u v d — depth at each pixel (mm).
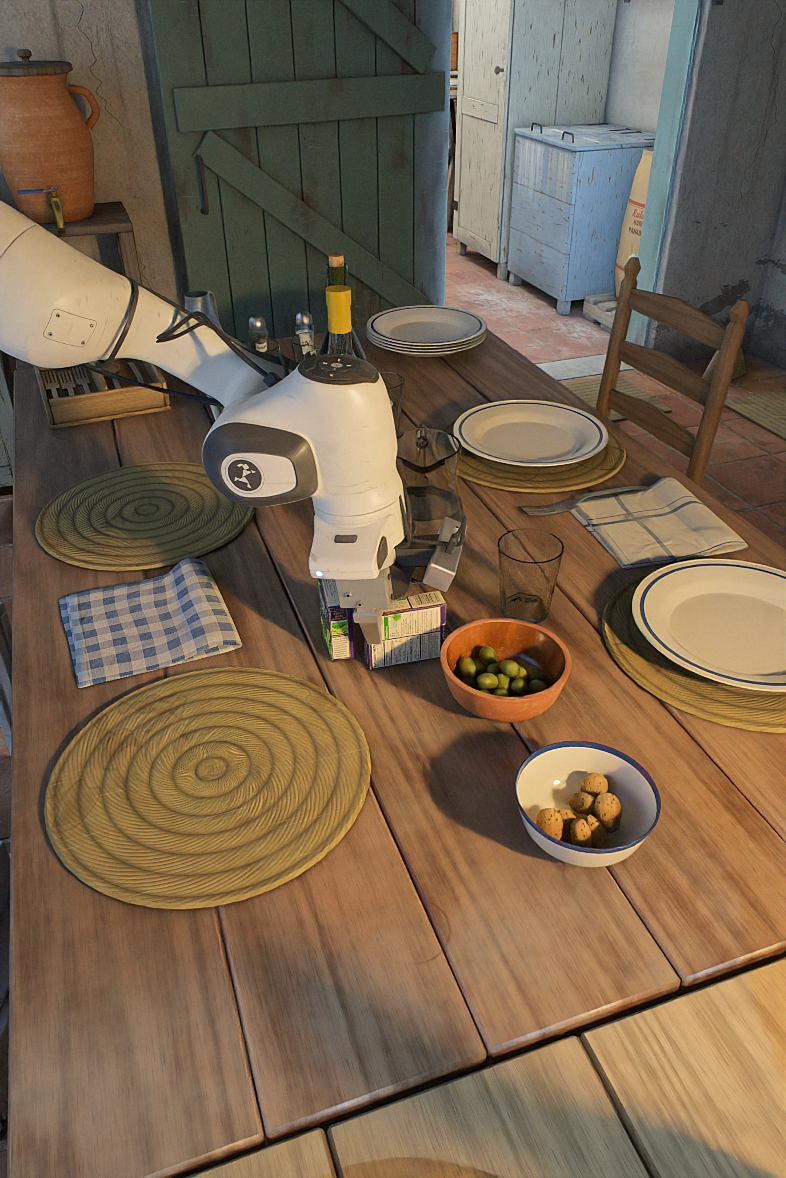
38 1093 596
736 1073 603
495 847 760
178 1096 594
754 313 3758
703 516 1186
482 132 4594
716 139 3278
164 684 929
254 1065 611
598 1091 594
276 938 690
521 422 1449
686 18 3118
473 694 838
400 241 3025
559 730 876
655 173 3441
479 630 930
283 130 2663
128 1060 614
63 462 1371
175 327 842
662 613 1000
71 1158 564
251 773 824
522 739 870
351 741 858
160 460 1374
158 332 849
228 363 876
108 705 912
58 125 2345
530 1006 643
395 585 885
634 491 1268
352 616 939
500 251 4699
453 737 869
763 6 3073
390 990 654
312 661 968
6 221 735
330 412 765
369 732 876
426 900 717
